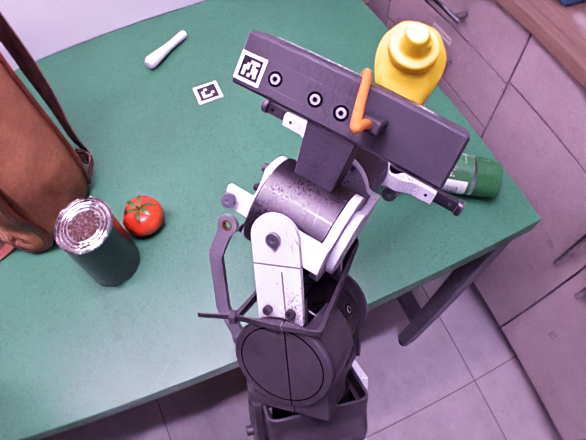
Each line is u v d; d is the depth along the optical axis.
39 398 0.508
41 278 0.590
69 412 0.501
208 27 0.838
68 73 0.793
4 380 0.518
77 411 0.502
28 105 0.487
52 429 0.490
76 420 0.496
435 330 1.345
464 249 0.596
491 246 0.602
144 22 0.857
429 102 0.727
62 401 0.507
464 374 1.273
